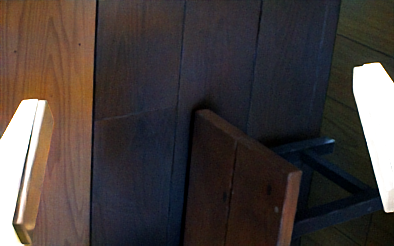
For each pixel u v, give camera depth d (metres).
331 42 1.883
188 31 1.613
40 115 0.138
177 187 1.783
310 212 1.575
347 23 1.838
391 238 1.823
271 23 1.740
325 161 1.834
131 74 1.573
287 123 1.911
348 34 1.842
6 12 1.355
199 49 1.651
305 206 2.094
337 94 1.915
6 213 0.118
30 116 0.137
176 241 1.856
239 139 1.575
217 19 1.645
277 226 1.490
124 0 1.489
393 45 1.716
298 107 1.910
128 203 1.714
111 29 1.500
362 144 1.863
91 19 1.465
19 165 0.127
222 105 1.758
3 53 1.386
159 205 1.772
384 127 0.122
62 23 1.432
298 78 1.867
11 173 0.126
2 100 1.424
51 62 1.453
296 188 1.461
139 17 1.526
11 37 1.382
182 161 1.758
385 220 1.832
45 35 1.421
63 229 1.638
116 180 1.666
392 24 1.708
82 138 1.569
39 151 0.132
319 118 1.975
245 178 1.562
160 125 1.674
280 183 1.459
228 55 1.706
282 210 1.468
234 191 1.606
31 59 1.425
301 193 2.060
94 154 1.602
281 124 1.899
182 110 1.694
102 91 1.549
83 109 1.541
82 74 1.505
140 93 1.607
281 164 1.468
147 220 1.769
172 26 1.583
